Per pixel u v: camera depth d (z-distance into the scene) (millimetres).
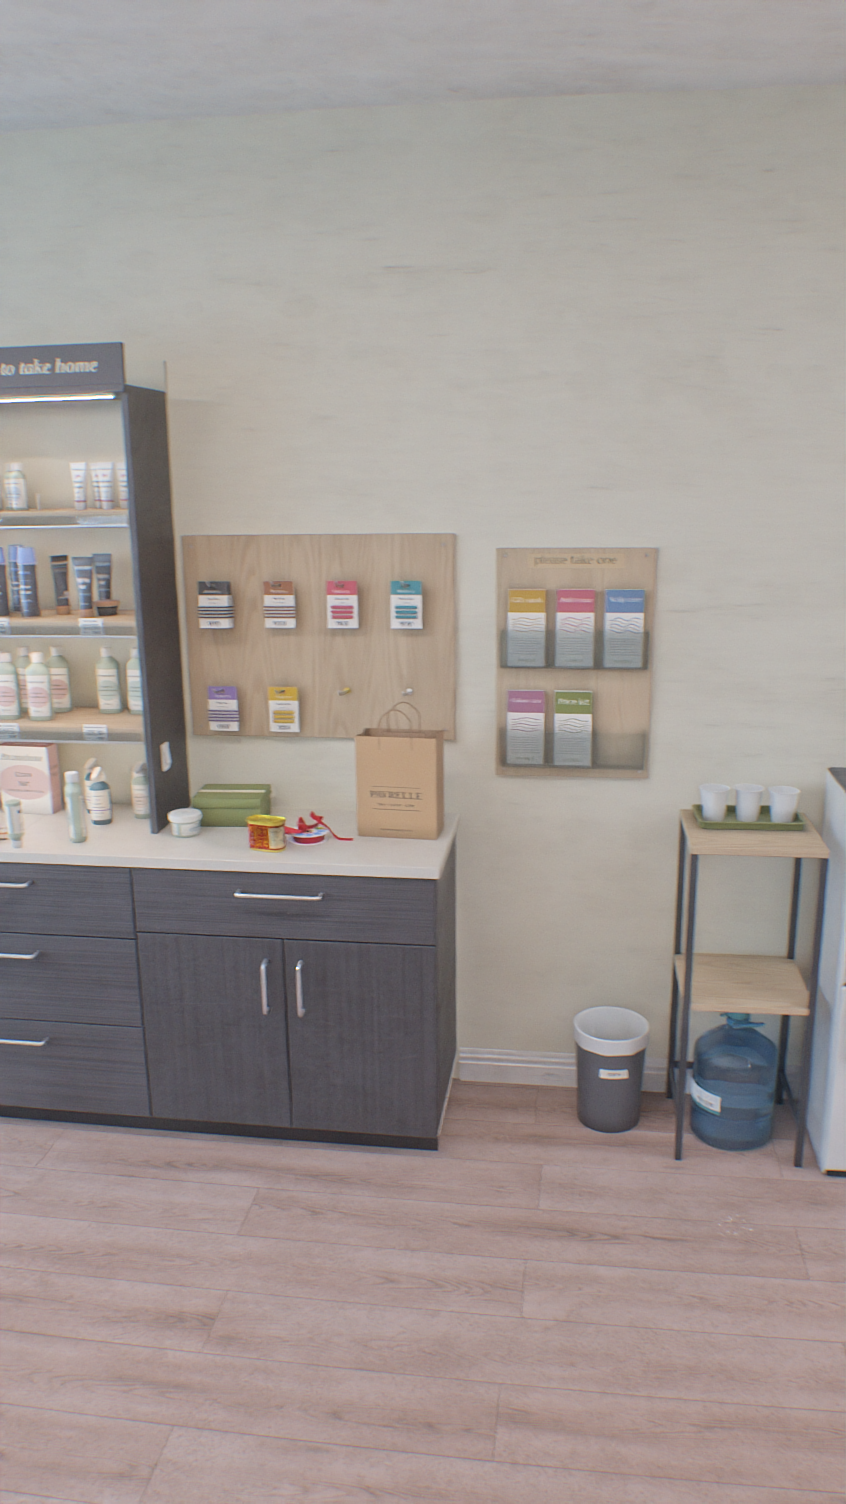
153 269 3029
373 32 2366
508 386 2974
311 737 3289
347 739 3275
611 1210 2841
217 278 3012
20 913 3035
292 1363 2351
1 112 2823
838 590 2980
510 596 3074
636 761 3156
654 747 3153
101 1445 2142
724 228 2806
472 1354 2371
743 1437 2142
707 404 2914
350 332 2998
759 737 3105
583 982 3355
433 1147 3108
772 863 3185
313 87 2703
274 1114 3074
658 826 3206
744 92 2723
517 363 2957
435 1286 2578
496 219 2877
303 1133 3157
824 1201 2855
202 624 3164
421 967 2904
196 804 3160
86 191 3003
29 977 3080
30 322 3111
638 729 3133
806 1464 2076
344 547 3125
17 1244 2730
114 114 2869
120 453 3153
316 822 3108
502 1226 2787
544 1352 2373
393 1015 2949
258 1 2196
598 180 2820
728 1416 2193
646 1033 3134
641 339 2899
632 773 3166
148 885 2959
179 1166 3049
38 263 3068
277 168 2921
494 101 2809
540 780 3223
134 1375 2319
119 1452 2126
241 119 2904
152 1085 3108
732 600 3026
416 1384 2291
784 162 2749
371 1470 2085
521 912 3329
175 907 2963
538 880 3297
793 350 2852
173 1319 2480
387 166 2883
